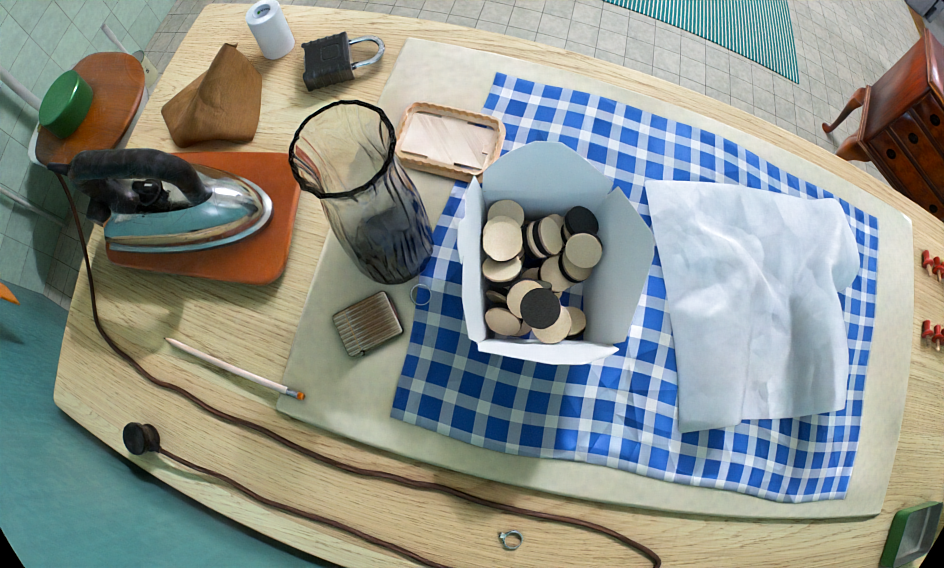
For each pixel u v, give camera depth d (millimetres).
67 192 410
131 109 941
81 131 926
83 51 1179
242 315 475
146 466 431
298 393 441
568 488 427
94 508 301
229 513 423
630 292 371
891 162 1013
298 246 493
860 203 500
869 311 462
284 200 481
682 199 477
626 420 440
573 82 529
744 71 1489
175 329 470
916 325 469
